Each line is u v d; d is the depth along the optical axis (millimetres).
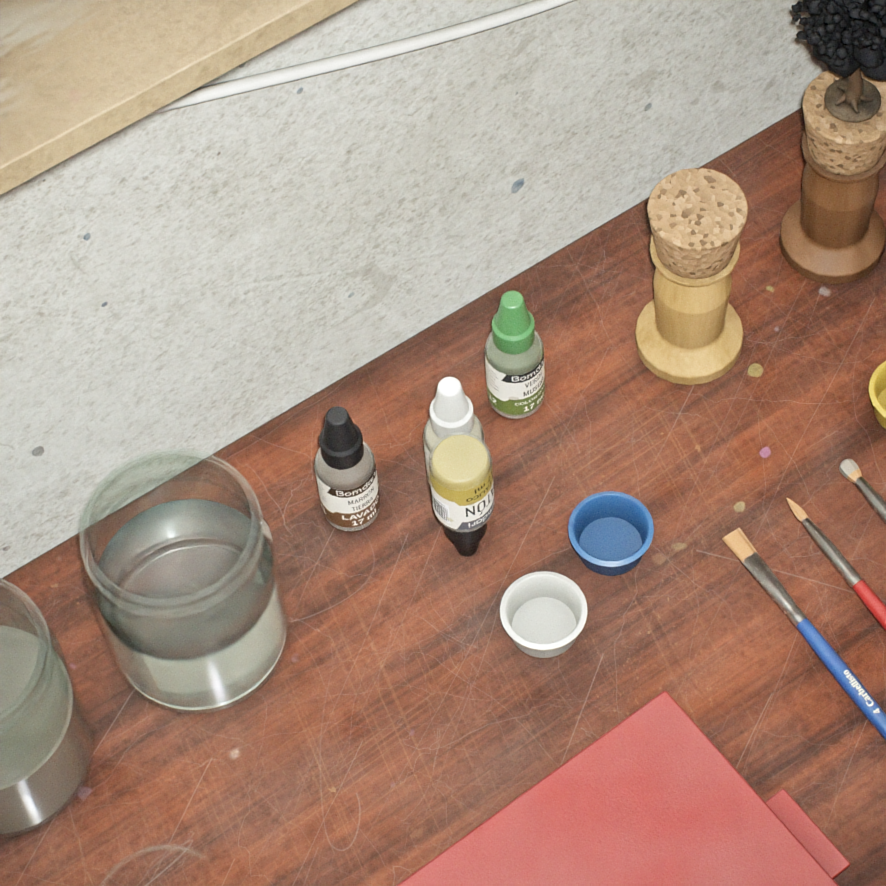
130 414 1027
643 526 1041
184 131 912
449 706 1014
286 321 1045
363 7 920
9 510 1027
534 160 1067
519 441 1078
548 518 1057
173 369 1021
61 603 1048
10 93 754
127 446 1043
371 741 1008
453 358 1102
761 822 952
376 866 980
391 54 941
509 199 1078
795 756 995
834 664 1001
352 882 977
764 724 1003
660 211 1017
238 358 1044
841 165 1049
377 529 1059
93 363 985
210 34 762
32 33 765
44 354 962
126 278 957
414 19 944
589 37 1022
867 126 1034
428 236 1061
